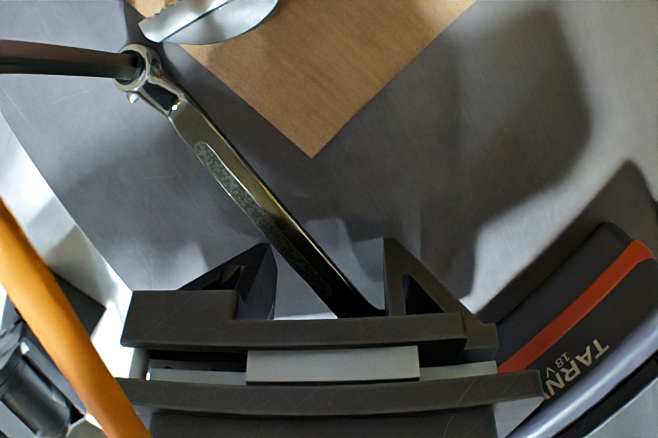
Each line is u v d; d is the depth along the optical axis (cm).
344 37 13.1
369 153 15.3
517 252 17.3
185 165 15.3
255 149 15.1
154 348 10.4
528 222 16.7
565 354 14.4
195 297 11.0
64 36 12.8
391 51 13.3
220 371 11.4
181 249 16.8
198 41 11.4
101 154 14.9
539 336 15.9
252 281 12.9
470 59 13.9
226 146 14.1
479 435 8.6
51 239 37.9
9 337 30.1
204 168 15.3
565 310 15.6
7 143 33.2
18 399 25.4
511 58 13.8
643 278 13.1
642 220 16.9
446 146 15.3
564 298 16.0
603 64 13.8
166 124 14.5
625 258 14.3
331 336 10.1
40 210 36.5
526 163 15.6
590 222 16.8
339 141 15.1
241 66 13.4
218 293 11.1
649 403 12.2
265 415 9.0
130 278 17.3
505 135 15.1
